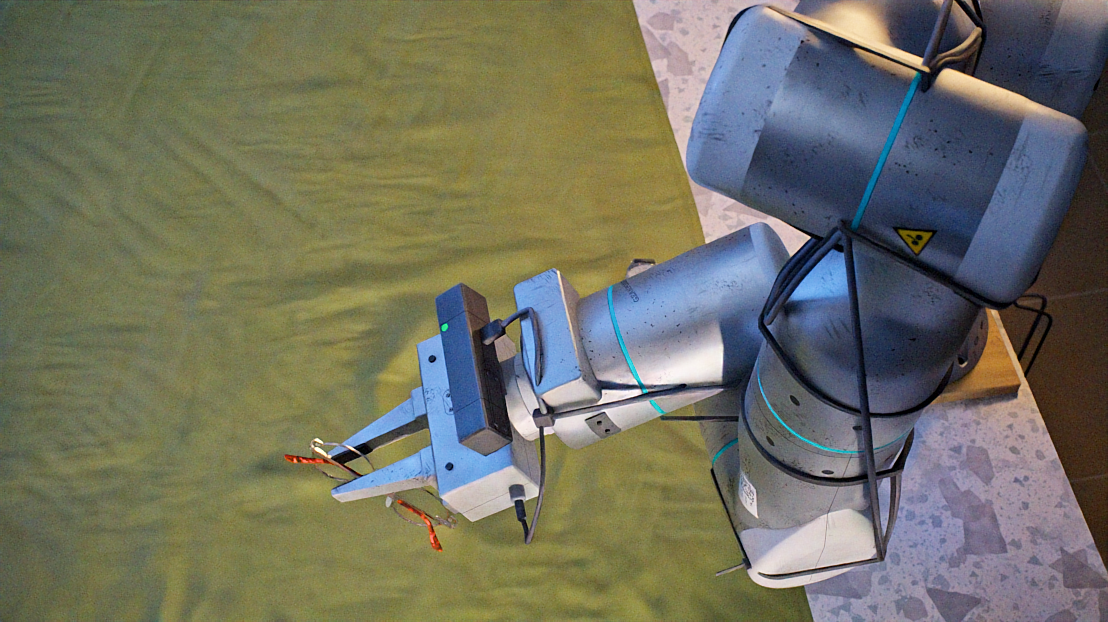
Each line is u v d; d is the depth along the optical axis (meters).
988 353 1.379
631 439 1.339
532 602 1.248
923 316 0.782
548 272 1.061
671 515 1.296
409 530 1.285
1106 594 1.258
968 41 0.805
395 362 1.373
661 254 1.459
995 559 1.275
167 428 1.341
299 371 1.377
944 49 0.824
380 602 1.246
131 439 1.334
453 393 1.039
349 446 1.143
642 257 1.456
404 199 1.496
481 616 1.240
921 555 1.277
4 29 1.627
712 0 1.666
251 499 1.300
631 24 1.641
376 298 1.424
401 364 1.374
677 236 1.472
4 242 1.459
